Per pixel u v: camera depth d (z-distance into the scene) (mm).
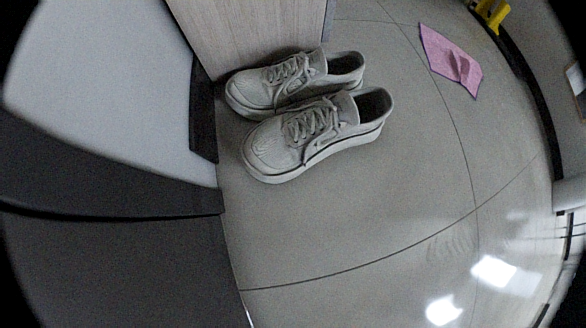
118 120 108
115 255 79
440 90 385
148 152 149
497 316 211
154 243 128
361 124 262
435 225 311
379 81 382
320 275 296
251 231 313
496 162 342
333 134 267
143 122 144
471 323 232
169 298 116
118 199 93
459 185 329
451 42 439
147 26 135
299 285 292
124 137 115
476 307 246
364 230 313
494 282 258
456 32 469
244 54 310
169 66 199
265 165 284
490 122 371
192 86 265
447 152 346
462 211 316
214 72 334
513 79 447
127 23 99
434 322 254
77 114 62
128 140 120
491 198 320
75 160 57
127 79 117
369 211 321
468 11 573
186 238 184
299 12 240
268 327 270
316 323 272
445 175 335
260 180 308
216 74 341
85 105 69
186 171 224
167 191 161
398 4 478
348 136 300
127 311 64
